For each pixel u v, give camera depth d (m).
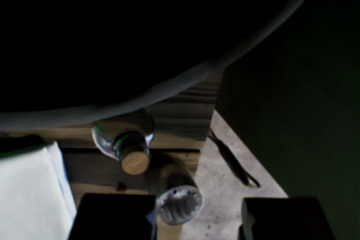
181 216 0.329
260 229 0.069
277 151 0.327
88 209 0.072
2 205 0.298
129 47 0.129
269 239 0.067
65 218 0.319
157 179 0.320
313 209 0.073
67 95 0.107
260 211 0.073
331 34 0.272
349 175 0.252
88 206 0.072
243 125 0.382
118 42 0.134
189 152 0.351
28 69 0.119
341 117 0.260
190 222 1.605
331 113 0.269
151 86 0.106
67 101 0.104
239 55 0.111
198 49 0.113
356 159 0.247
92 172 0.328
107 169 0.331
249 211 0.073
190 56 0.112
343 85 0.260
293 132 0.308
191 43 0.118
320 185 0.277
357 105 0.248
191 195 0.333
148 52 0.123
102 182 0.335
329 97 0.272
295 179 0.303
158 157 0.342
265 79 0.349
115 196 0.075
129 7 0.158
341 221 0.257
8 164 0.279
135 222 0.069
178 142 0.340
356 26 0.251
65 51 0.132
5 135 0.288
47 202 0.307
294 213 0.072
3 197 0.294
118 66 0.119
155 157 0.341
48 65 0.122
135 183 0.347
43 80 0.114
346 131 0.256
